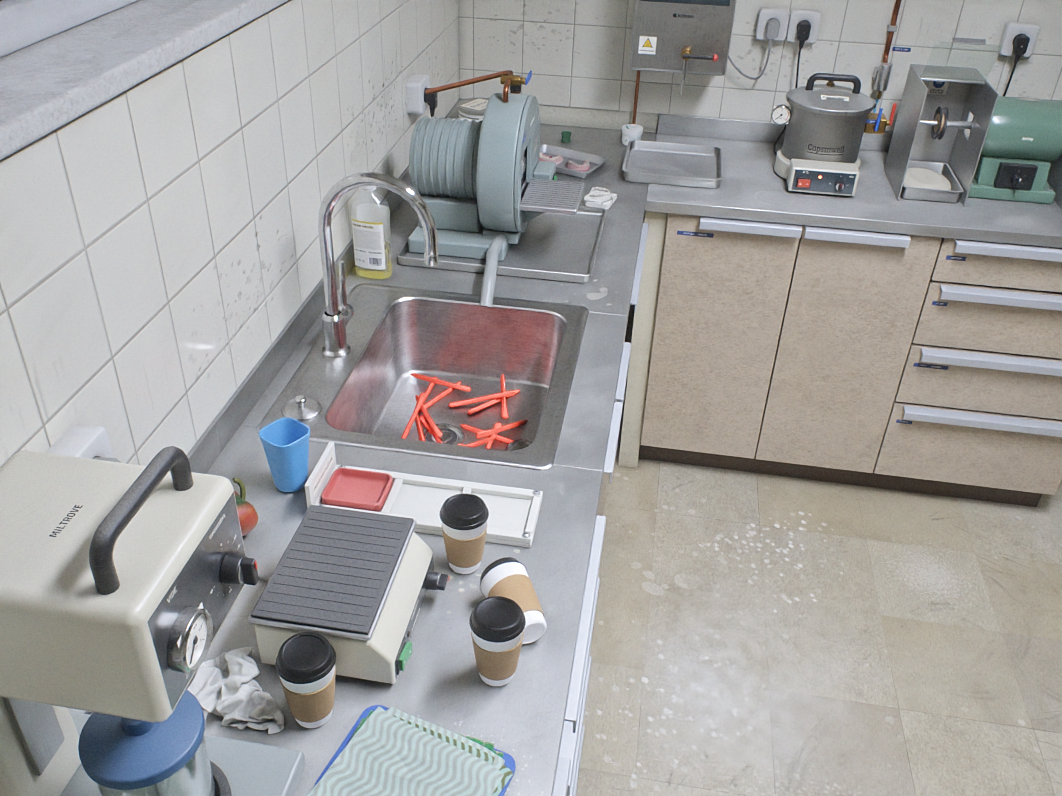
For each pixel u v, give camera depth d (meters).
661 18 2.505
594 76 2.843
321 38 1.767
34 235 1.022
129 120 1.175
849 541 2.725
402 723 1.084
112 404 1.211
